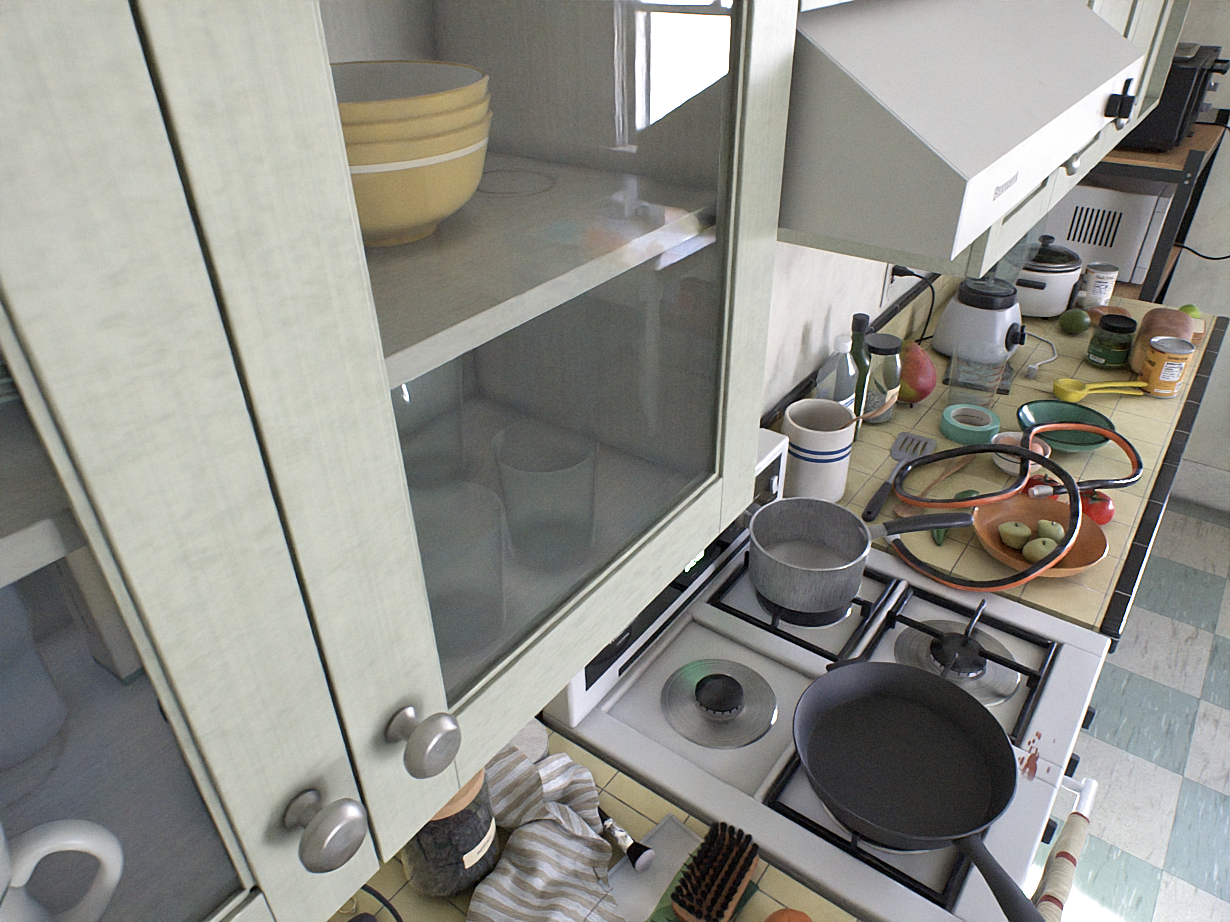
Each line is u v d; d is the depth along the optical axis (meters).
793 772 1.089
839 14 0.606
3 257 0.233
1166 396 1.876
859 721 1.114
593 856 0.992
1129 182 2.411
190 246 0.273
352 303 0.331
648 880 0.970
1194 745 2.204
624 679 1.224
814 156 0.590
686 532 0.654
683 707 1.195
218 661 0.334
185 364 0.284
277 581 0.345
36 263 0.240
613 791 1.072
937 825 0.988
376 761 0.434
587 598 0.562
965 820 0.993
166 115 0.258
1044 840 1.131
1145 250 2.373
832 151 0.581
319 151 0.299
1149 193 2.319
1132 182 2.411
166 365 0.279
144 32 0.245
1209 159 2.600
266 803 0.380
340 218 0.315
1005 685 1.217
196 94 0.260
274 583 0.344
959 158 0.553
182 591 0.311
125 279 0.260
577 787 1.055
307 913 0.429
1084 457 1.689
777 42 0.530
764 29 0.513
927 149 0.544
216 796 0.361
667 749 1.122
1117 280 2.449
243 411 0.308
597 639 0.590
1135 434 1.758
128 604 0.300
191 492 0.301
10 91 0.223
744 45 0.508
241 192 0.281
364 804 0.443
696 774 1.088
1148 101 2.071
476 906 0.927
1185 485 3.070
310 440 0.336
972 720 1.083
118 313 0.262
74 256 0.247
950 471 1.629
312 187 0.302
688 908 0.914
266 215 0.291
